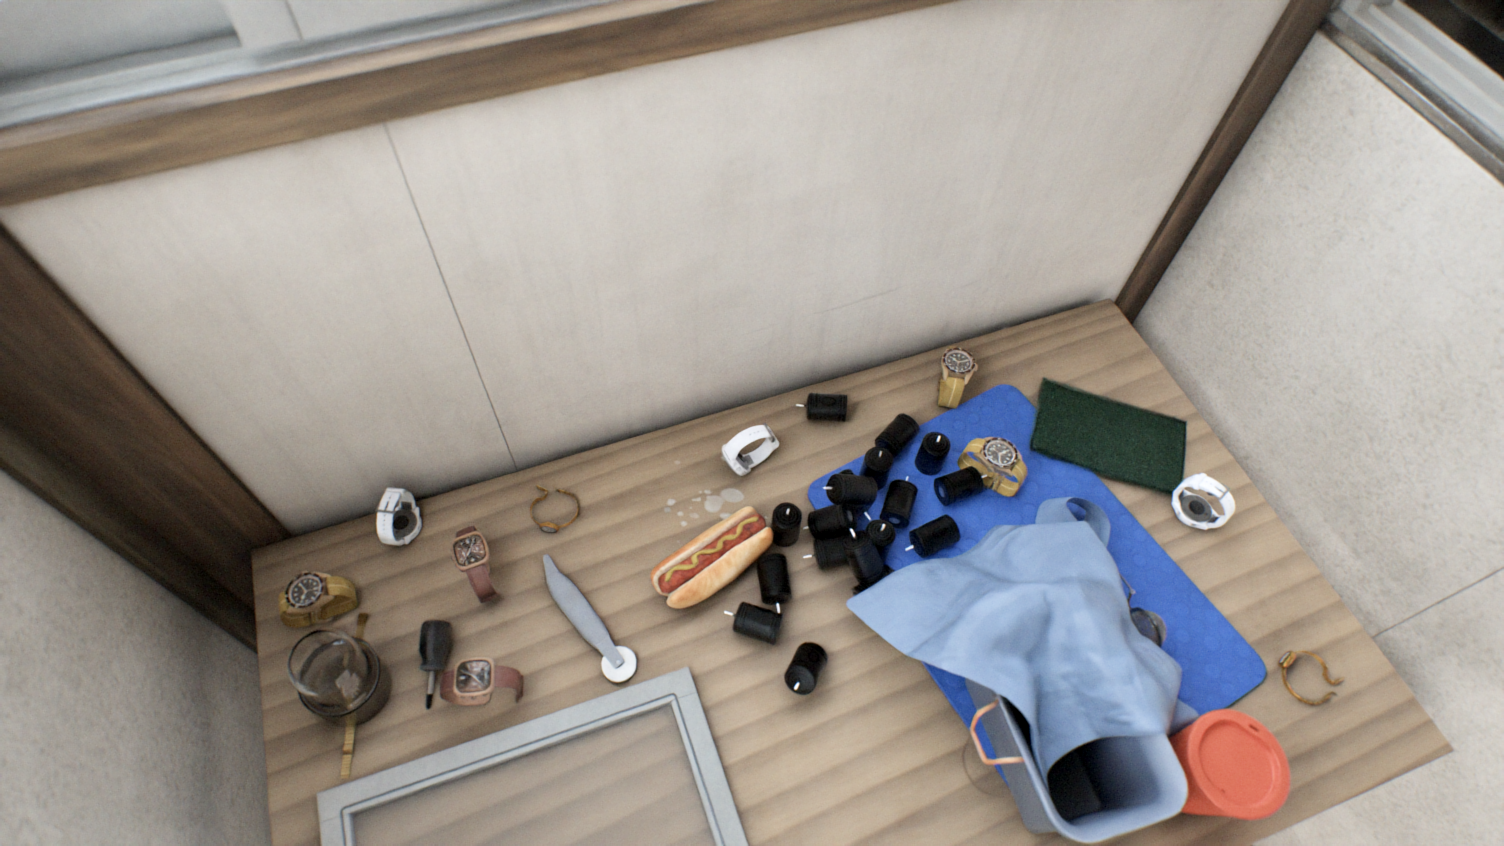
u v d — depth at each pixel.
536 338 0.919
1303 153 0.981
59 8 0.556
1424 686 1.022
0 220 0.615
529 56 0.637
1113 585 0.914
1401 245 0.903
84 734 0.735
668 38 0.665
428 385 0.920
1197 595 0.997
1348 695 0.940
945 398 1.113
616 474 1.085
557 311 0.896
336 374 0.859
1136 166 1.033
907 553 1.024
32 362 0.708
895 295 1.082
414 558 1.022
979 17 0.771
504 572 1.013
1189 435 1.120
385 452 0.987
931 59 0.792
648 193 0.808
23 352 0.697
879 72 0.784
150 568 0.910
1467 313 0.857
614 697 0.925
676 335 0.997
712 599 0.997
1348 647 0.969
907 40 0.765
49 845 0.653
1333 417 1.042
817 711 0.929
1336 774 0.895
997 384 1.162
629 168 0.777
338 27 0.596
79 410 0.766
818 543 0.999
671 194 0.819
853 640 0.972
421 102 0.637
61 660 0.734
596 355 0.976
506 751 0.893
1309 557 1.136
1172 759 0.767
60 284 0.673
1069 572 0.935
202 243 0.688
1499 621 0.912
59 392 0.742
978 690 0.900
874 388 1.157
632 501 1.065
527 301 0.869
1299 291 1.038
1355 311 0.975
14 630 0.686
